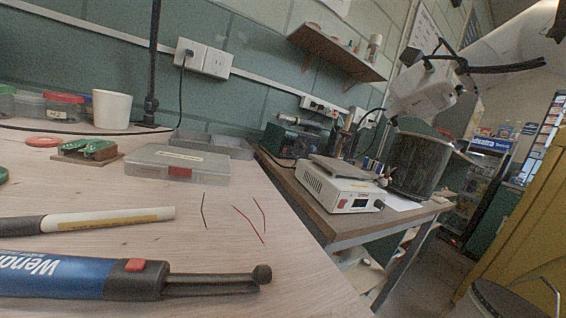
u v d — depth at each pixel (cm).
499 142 134.2
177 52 42.4
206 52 46.3
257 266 10.3
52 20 31.0
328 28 64.1
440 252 139.8
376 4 70.5
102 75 39.1
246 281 9.9
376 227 24.8
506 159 128.2
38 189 11.7
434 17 92.2
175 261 10.7
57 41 32.6
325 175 27.9
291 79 64.4
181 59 43.4
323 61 67.9
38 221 8.4
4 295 5.2
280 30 56.7
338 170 26.8
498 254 72.0
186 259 11.2
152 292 7.3
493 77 18.1
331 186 24.6
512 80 154.7
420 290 91.3
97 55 37.3
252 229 17.0
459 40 113.3
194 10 44.0
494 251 74.1
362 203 25.5
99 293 6.5
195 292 8.5
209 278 9.2
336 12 62.9
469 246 136.9
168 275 8.9
